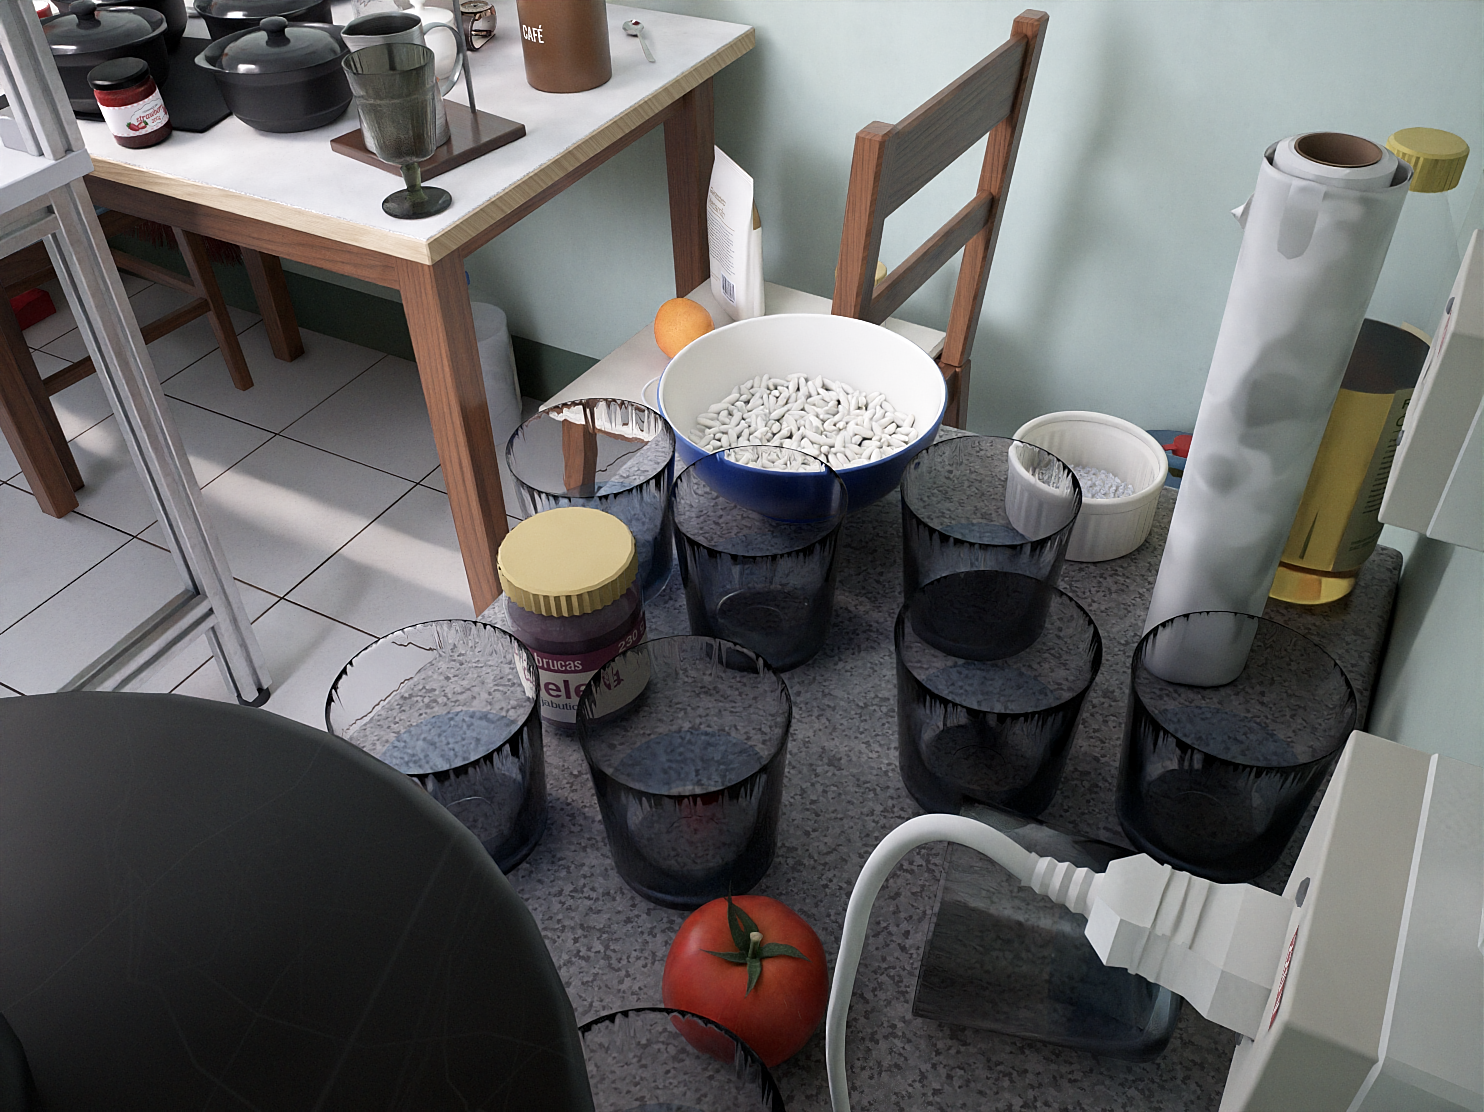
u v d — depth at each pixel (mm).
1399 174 500
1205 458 578
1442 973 220
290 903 143
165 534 1631
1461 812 246
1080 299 1751
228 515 2170
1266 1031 233
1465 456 399
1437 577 570
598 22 1520
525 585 587
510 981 136
